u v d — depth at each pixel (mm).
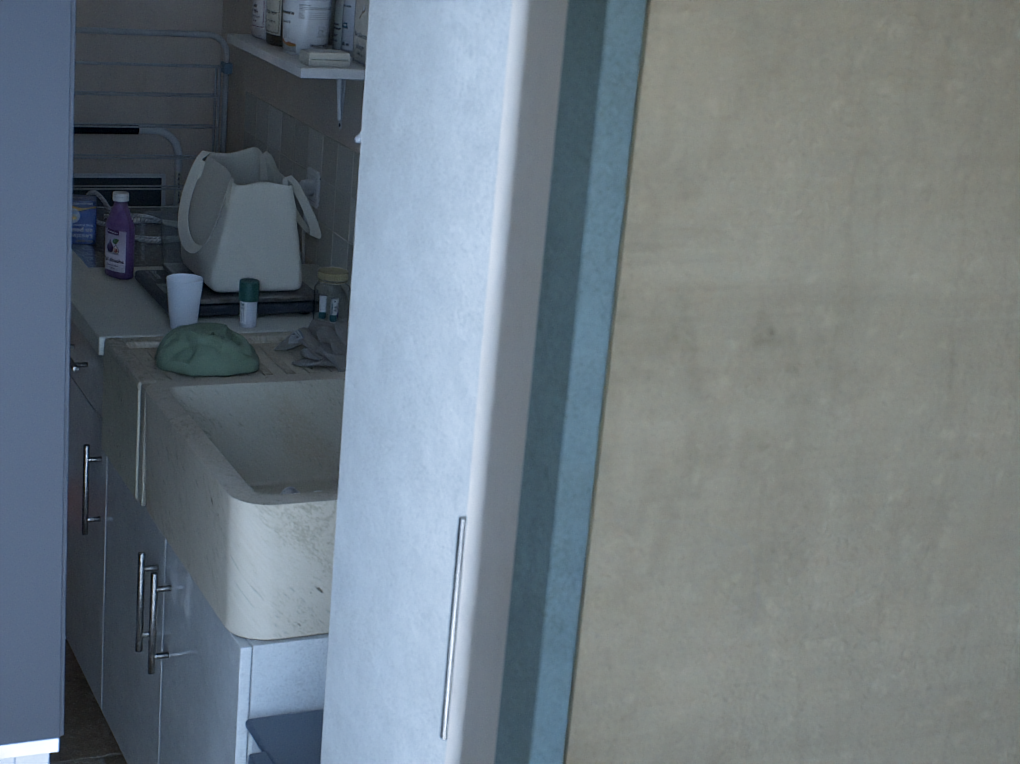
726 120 1442
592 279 1439
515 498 1646
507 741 1604
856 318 1561
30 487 2147
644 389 1489
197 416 3176
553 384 1486
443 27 1895
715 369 1514
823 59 1464
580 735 1573
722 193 1462
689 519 1551
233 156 3752
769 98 1453
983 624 1744
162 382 3158
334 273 3589
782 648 1643
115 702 3508
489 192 1810
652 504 1529
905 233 1555
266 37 3721
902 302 1577
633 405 1489
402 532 2073
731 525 1573
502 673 1691
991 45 1532
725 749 1651
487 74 1801
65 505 2179
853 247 1536
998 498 1701
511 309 1634
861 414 1597
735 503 1567
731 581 1592
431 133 1938
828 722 1696
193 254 3679
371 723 2197
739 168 1462
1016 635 1769
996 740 1803
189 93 4562
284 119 4251
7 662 2204
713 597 1589
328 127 3989
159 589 3052
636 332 1468
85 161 4655
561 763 1579
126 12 4582
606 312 1455
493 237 1662
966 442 1661
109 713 3563
